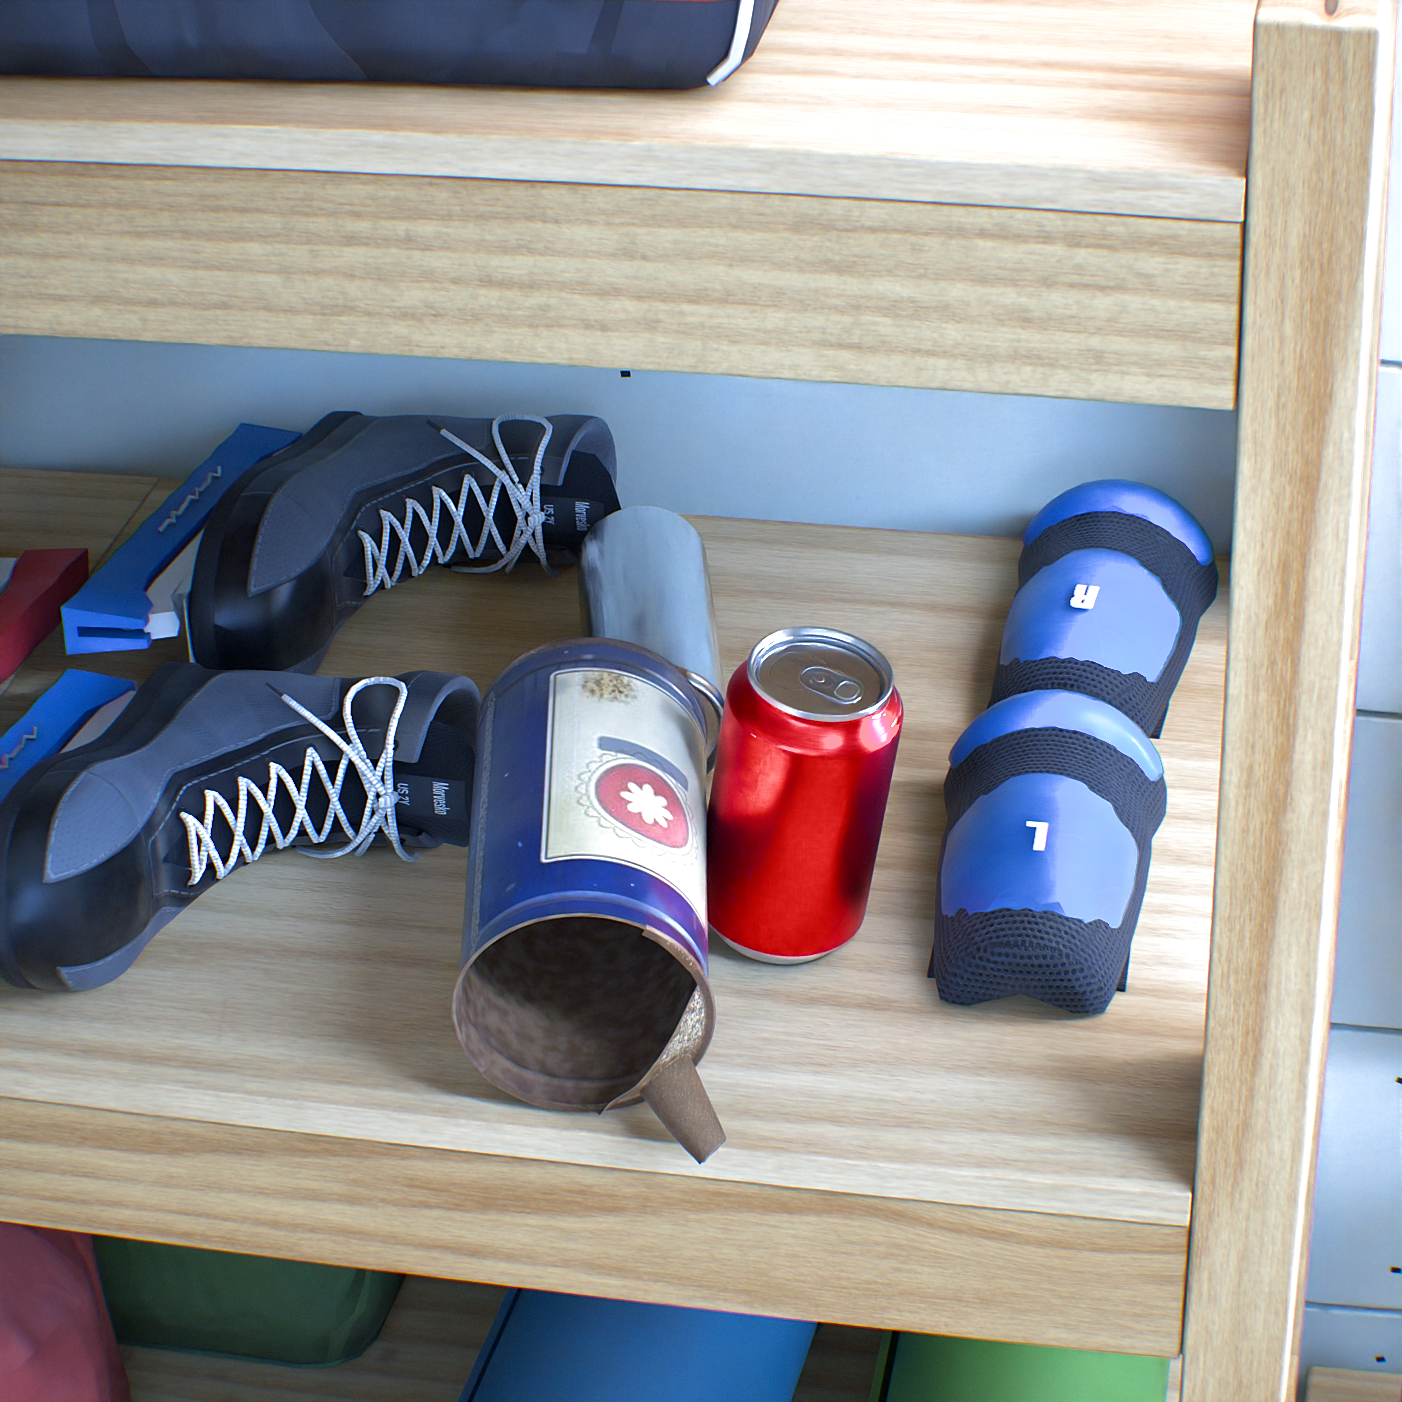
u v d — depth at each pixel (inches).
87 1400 61.31
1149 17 45.98
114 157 44.08
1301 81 40.35
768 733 51.07
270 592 59.31
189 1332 69.64
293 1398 69.14
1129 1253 49.61
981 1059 51.65
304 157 43.54
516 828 50.70
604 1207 51.16
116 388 68.81
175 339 45.34
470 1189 51.52
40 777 52.45
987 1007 52.76
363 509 61.82
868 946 54.23
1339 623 43.82
